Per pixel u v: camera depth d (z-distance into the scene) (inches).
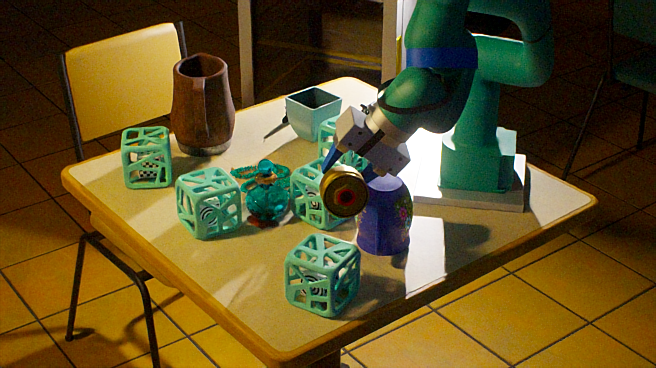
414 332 107.18
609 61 123.59
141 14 194.31
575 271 117.07
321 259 60.19
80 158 94.70
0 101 159.22
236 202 68.50
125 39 94.94
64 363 102.47
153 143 81.27
